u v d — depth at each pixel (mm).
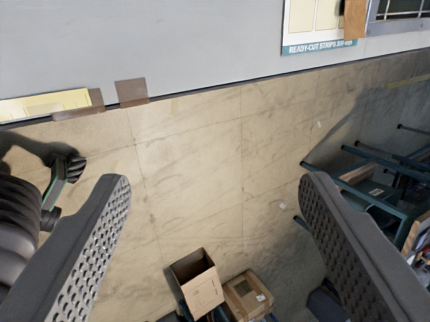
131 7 223
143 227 1375
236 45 288
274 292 2480
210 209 1577
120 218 123
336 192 114
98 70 230
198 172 1413
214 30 268
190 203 1475
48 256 82
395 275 77
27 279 75
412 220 1264
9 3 185
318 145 1876
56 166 892
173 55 258
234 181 1585
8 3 184
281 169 1771
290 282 2571
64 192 1091
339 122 1893
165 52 252
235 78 305
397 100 2190
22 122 217
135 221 1334
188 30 255
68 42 211
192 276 1744
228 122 1379
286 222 2079
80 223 95
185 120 1244
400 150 2628
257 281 1961
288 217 2064
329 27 343
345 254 91
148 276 1541
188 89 280
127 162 1180
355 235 91
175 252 1574
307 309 3120
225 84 302
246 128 1460
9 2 184
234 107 1359
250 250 1979
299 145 1764
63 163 953
